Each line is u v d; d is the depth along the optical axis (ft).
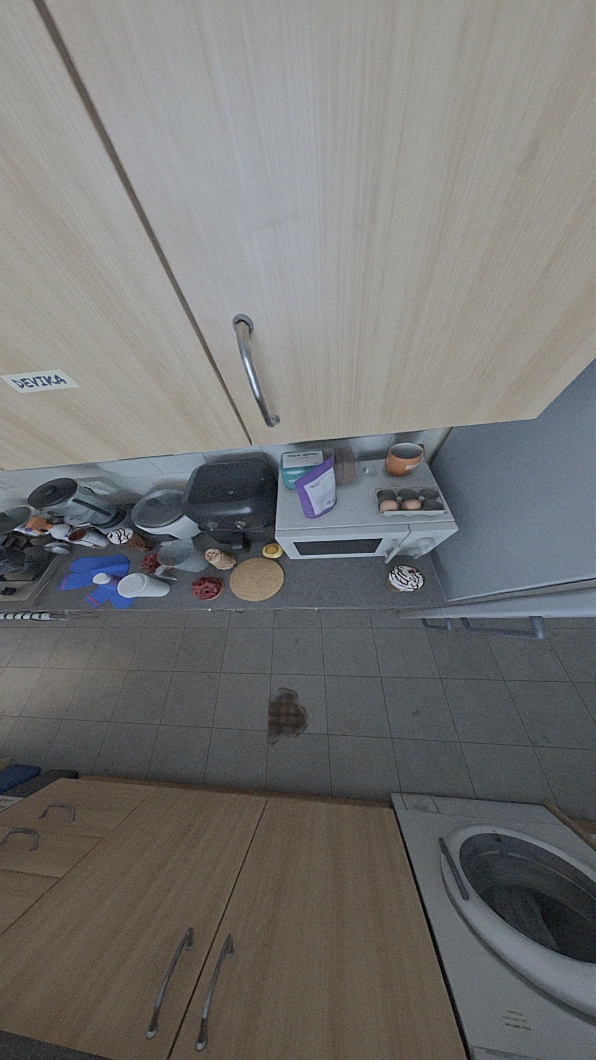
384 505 1.825
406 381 0.957
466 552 2.078
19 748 4.327
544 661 4.043
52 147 0.482
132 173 0.510
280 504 2.188
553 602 1.297
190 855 2.438
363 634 4.654
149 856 2.429
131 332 0.791
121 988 1.559
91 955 1.712
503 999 1.535
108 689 4.695
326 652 4.560
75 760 4.117
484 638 4.349
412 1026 1.410
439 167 0.504
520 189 0.530
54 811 3.005
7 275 0.660
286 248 0.613
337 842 2.576
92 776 3.944
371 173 0.511
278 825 2.791
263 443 1.291
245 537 2.656
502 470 1.572
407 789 3.416
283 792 3.563
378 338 0.810
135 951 1.733
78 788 3.415
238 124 0.460
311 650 4.614
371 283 0.678
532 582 1.421
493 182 0.521
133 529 3.019
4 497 3.489
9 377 0.935
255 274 0.659
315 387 0.980
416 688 4.063
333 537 1.970
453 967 1.677
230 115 0.451
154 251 0.618
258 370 0.913
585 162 0.499
